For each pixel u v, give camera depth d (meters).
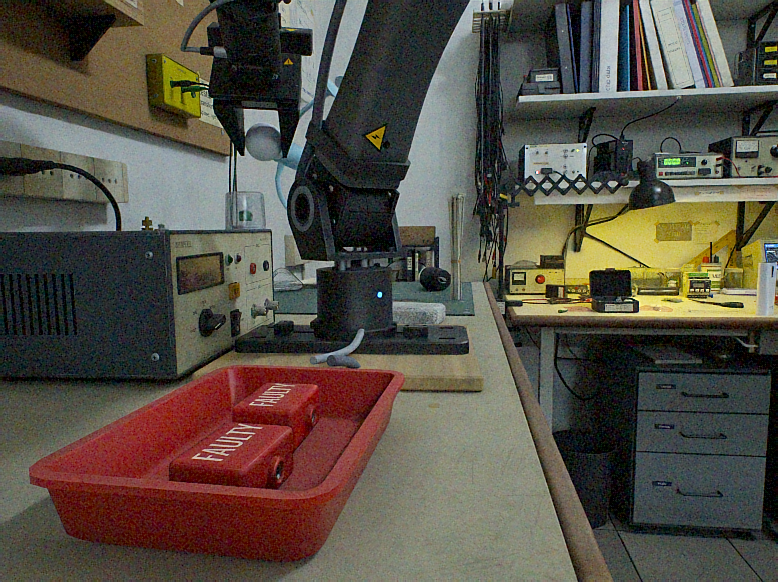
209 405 0.305
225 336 0.478
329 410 0.323
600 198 1.960
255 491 0.175
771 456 1.919
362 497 0.229
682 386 1.742
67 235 0.384
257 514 0.178
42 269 0.388
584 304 1.840
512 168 2.331
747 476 1.746
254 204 1.316
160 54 0.832
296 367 0.331
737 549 1.738
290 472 0.237
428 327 0.497
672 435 1.763
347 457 0.201
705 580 1.589
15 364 0.399
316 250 0.441
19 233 0.388
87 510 0.191
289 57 0.667
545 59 2.266
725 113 2.198
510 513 0.215
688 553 1.720
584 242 2.325
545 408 1.739
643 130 2.246
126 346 0.388
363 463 0.243
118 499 0.187
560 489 0.233
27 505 0.226
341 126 0.421
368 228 0.462
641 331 1.684
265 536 0.180
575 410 2.408
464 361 0.411
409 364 0.404
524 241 2.358
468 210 2.375
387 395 0.274
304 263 1.628
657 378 1.749
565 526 0.206
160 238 0.377
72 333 0.391
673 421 1.757
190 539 0.186
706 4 1.876
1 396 0.376
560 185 1.950
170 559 0.187
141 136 0.856
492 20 2.117
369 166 0.425
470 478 0.245
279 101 0.641
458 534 0.201
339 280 0.442
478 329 0.599
